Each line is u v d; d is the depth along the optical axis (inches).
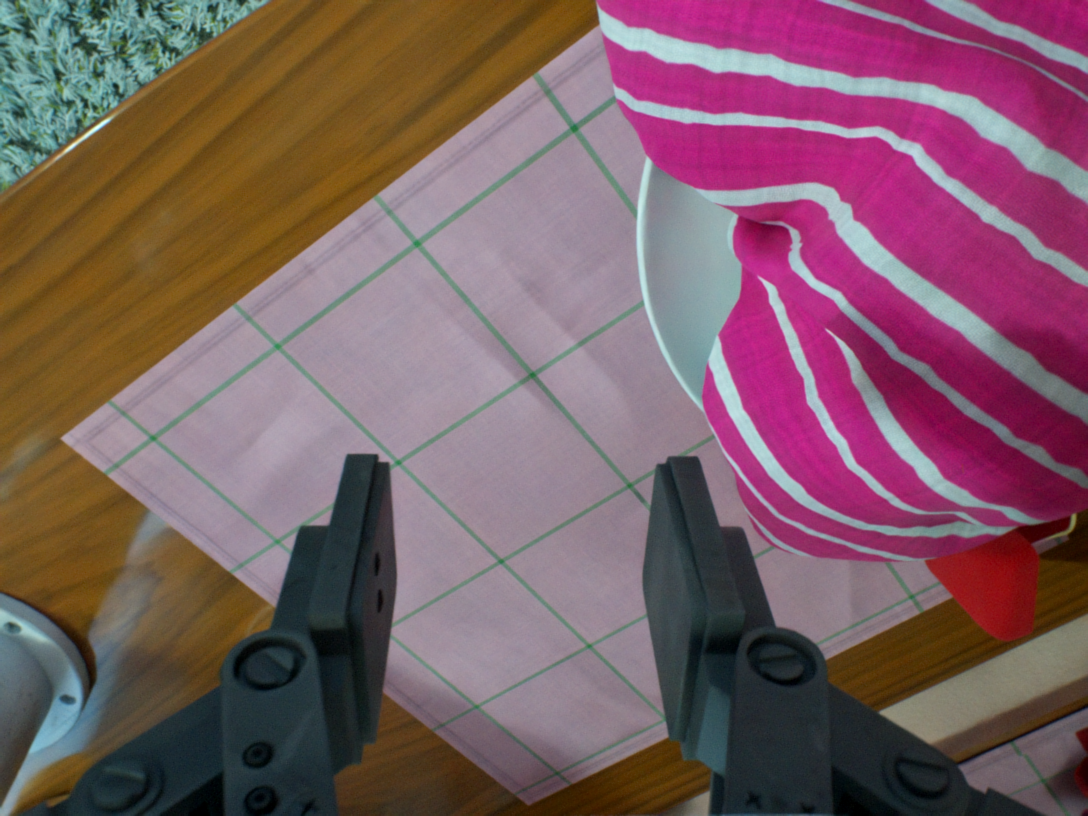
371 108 13.51
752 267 12.10
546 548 18.10
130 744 4.58
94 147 13.62
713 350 13.16
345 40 13.00
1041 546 18.69
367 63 13.18
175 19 42.42
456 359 15.76
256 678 4.72
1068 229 9.72
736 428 12.95
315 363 15.67
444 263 14.81
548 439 16.72
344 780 21.70
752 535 18.16
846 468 12.16
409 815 22.53
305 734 4.43
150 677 19.59
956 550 14.46
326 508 17.33
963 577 15.88
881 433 11.69
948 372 10.61
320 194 14.17
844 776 4.63
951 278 10.35
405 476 17.02
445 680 19.96
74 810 4.27
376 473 6.09
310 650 4.87
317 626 4.99
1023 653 21.28
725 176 11.95
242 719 4.48
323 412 16.20
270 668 4.83
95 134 13.52
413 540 17.84
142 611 18.57
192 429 16.26
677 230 13.17
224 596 18.45
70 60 43.14
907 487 11.82
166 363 15.54
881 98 10.61
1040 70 9.99
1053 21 10.61
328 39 12.98
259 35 12.91
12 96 43.90
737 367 12.86
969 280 10.28
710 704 5.13
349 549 5.39
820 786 4.30
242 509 17.25
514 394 16.18
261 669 4.77
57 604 18.37
